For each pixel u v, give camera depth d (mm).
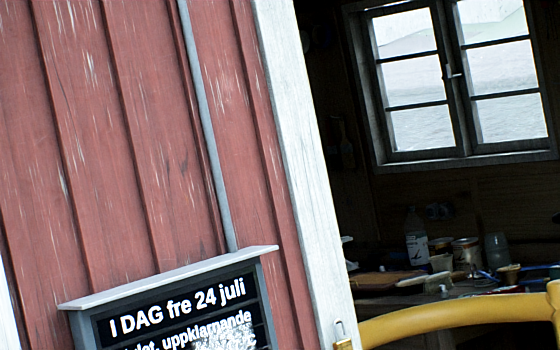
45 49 2921
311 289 3259
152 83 3077
